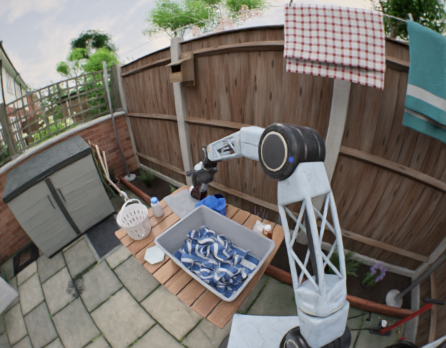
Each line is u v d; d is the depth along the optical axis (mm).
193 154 1851
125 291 1120
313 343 219
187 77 1272
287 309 1013
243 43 994
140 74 1784
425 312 391
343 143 949
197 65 1308
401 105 608
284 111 1098
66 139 1651
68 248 1393
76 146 1461
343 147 950
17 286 687
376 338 564
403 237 852
